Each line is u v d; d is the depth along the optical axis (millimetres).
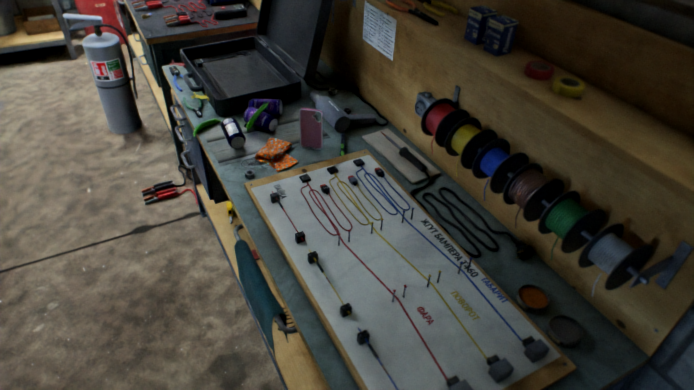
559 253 1222
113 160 2959
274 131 1727
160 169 2905
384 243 1288
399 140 1692
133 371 1900
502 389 980
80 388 1841
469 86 1350
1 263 2303
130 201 2673
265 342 1824
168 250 2400
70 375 1880
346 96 1945
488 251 1303
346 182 1485
